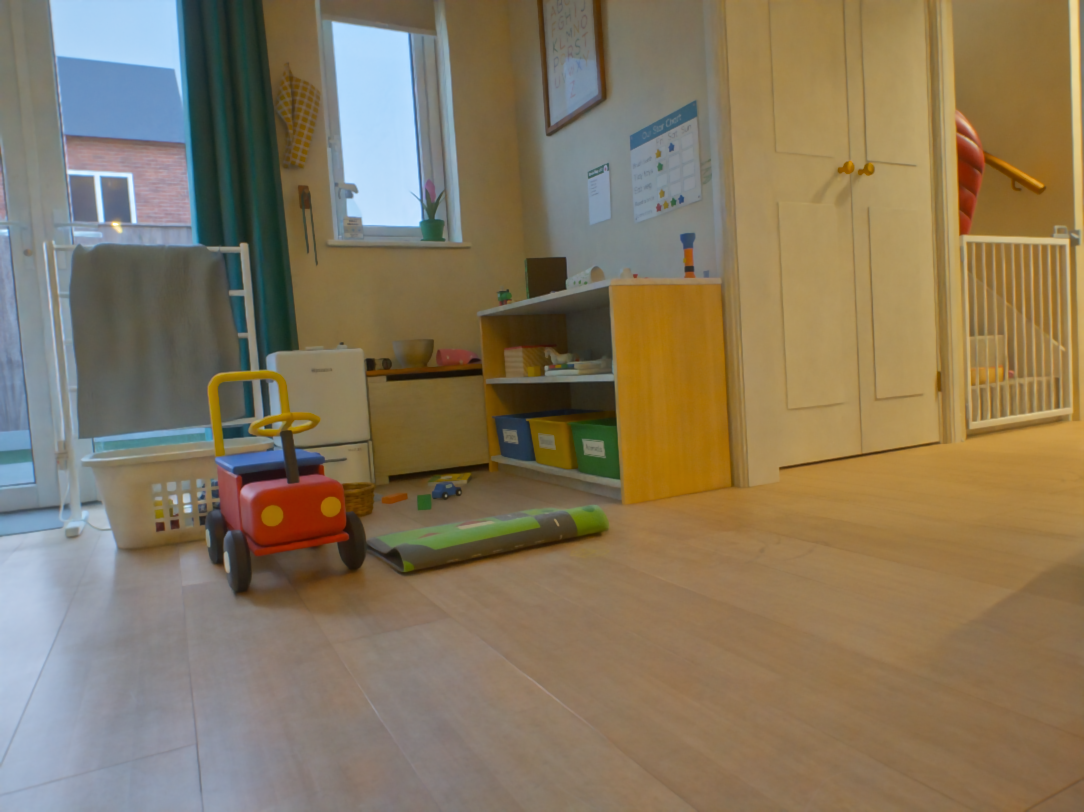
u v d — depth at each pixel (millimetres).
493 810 669
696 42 2220
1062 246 3182
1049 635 974
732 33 2115
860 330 2602
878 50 2610
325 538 1452
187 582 1524
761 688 875
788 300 2439
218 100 2594
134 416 2266
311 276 2932
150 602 1398
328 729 844
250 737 837
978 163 2880
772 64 2386
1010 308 3438
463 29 3200
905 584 1216
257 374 1806
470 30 3215
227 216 2624
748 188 2154
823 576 1287
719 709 831
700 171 2248
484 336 2840
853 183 2571
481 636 1106
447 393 2822
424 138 3303
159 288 2278
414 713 870
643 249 2546
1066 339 3199
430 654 1049
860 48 2573
